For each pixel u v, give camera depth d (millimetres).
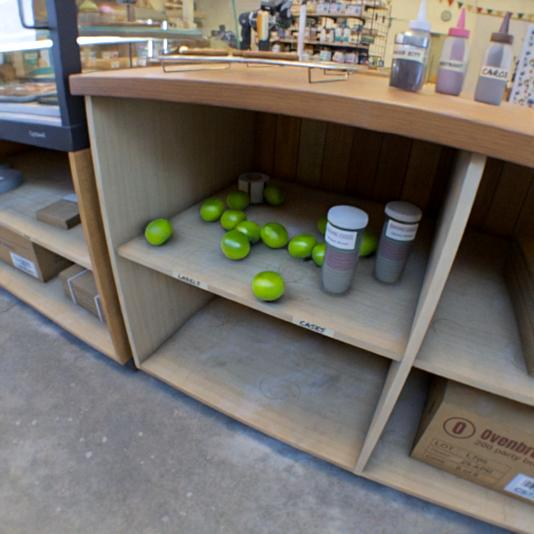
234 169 1203
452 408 696
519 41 5661
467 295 755
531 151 349
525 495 698
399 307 705
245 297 700
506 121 397
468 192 420
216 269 776
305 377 1041
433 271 532
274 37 4160
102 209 761
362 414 938
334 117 434
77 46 611
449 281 799
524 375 556
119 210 794
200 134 978
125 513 747
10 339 1176
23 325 1247
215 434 970
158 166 868
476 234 1034
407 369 589
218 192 1153
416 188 1101
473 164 402
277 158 1271
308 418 920
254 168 1328
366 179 1163
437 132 388
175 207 980
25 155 1692
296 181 1281
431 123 386
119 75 552
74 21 584
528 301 644
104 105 662
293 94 442
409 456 826
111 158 725
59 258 1359
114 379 1095
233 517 773
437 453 775
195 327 1188
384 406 654
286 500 820
